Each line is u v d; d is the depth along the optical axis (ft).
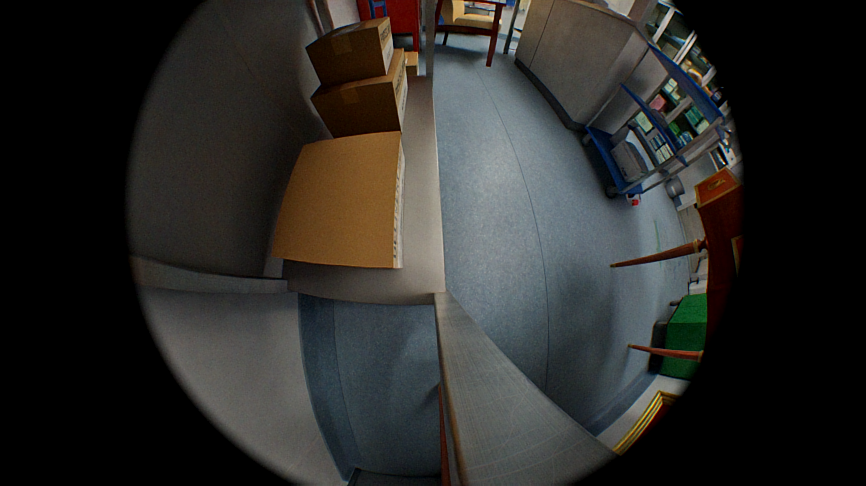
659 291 1.387
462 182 2.346
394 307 1.686
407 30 2.648
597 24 1.034
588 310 1.564
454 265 1.901
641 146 3.519
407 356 1.444
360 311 1.639
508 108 3.162
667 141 0.810
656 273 1.589
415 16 2.321
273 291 0.879
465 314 0.531
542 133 2.896
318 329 1.473
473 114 2.984
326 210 0.906
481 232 2.065
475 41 5.690
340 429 0.778
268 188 1.103
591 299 1.628
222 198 0.603
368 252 0.821
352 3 1.650
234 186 0.715
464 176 2.387
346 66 1.000
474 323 0.424
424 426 0.969
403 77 1.684
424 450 0.722
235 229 0.716
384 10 1.899
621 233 2.038
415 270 1.193
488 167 2.466
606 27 0.906
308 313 1.419
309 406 0.707
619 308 1.478
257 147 0.920
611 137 2.372
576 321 1.523
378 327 1.576
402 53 1.485
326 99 1.153
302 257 0.783
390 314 1.650
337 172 1.015
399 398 1.175
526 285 1.790
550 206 2.231
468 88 3.426
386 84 1.139
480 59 4.443
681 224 2.076
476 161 2.503
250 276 0.730
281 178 1.278
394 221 0.989
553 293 1.725
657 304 1.271
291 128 1.340
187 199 0.305
